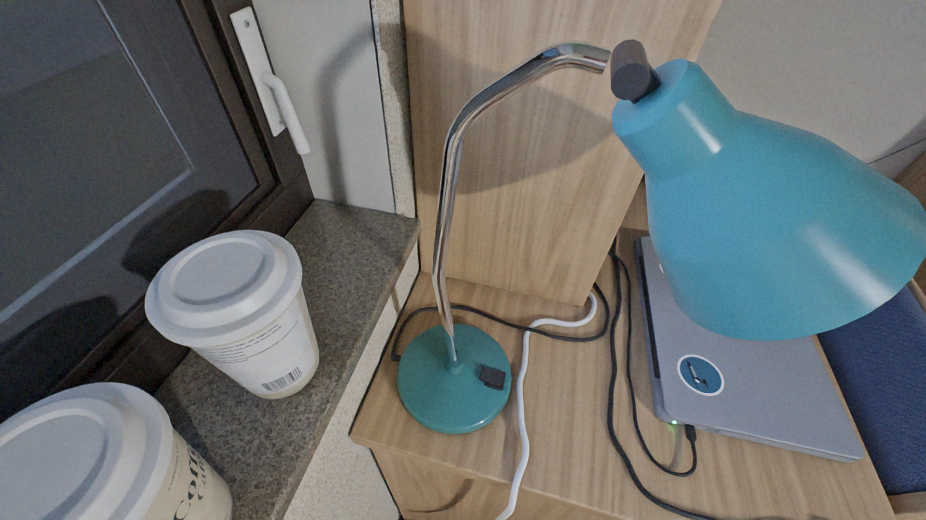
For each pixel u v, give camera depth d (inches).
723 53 40.03
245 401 12.30
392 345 20.93
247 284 9.24
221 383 12.69
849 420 18.05
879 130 41.36
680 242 8.75
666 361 19.88
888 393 19.89
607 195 17.12
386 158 16.58
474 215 19.99
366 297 15.23
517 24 13.24
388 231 17.84
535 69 7.95
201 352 9.41
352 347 13.71
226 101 13.23
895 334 20.78
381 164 16.89
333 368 13.15
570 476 16.80
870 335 21.81
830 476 17.07
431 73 15.23
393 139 16.09
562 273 21.39
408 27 14.22
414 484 23.79
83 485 6.32
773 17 36.99
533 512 21.07
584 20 12.65
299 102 15.68
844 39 36.81
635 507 16.07
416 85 15.74
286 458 11.21
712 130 7.40
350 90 14.70
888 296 7.43
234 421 11.88
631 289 24.04
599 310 22.88
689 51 12.52
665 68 7.89
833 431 17.68
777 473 17.10
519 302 23.13
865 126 41.42
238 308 8.80
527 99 14.99
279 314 9.35
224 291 9.08
